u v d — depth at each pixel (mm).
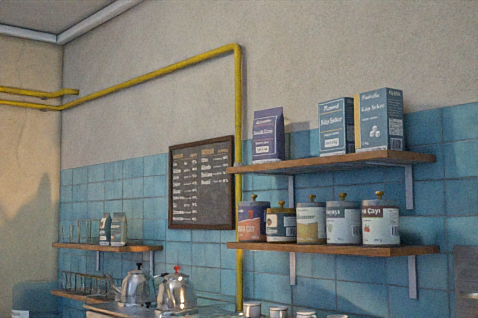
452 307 1609
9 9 3218
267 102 2232
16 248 3449
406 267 1727
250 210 1957
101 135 3258
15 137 3499
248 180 2288
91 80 3394
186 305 2120
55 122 3662
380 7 1855
